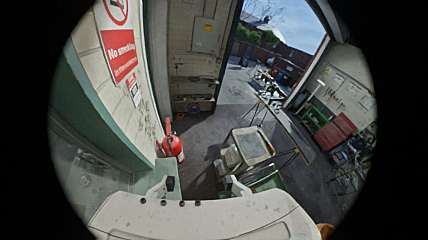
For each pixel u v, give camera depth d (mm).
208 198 1131
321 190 1254
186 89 1812
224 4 859
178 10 814
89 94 103
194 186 1218
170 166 475
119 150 237
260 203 70
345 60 1291
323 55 1684
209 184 1277
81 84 83
